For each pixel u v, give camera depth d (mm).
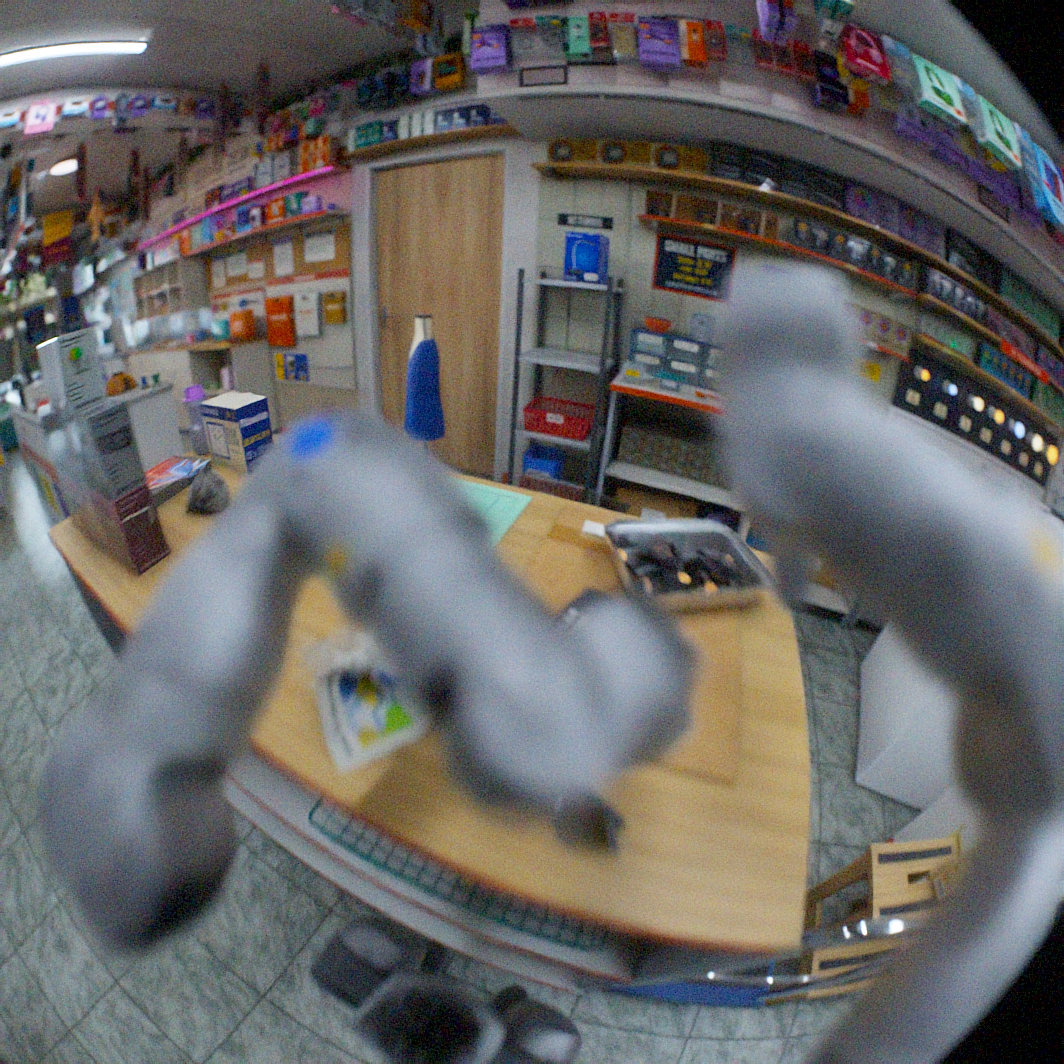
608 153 1525
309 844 880
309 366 3048
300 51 1448
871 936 162
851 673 1430
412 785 333
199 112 1616
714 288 1766
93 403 466
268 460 183
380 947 338
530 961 652
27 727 1040
